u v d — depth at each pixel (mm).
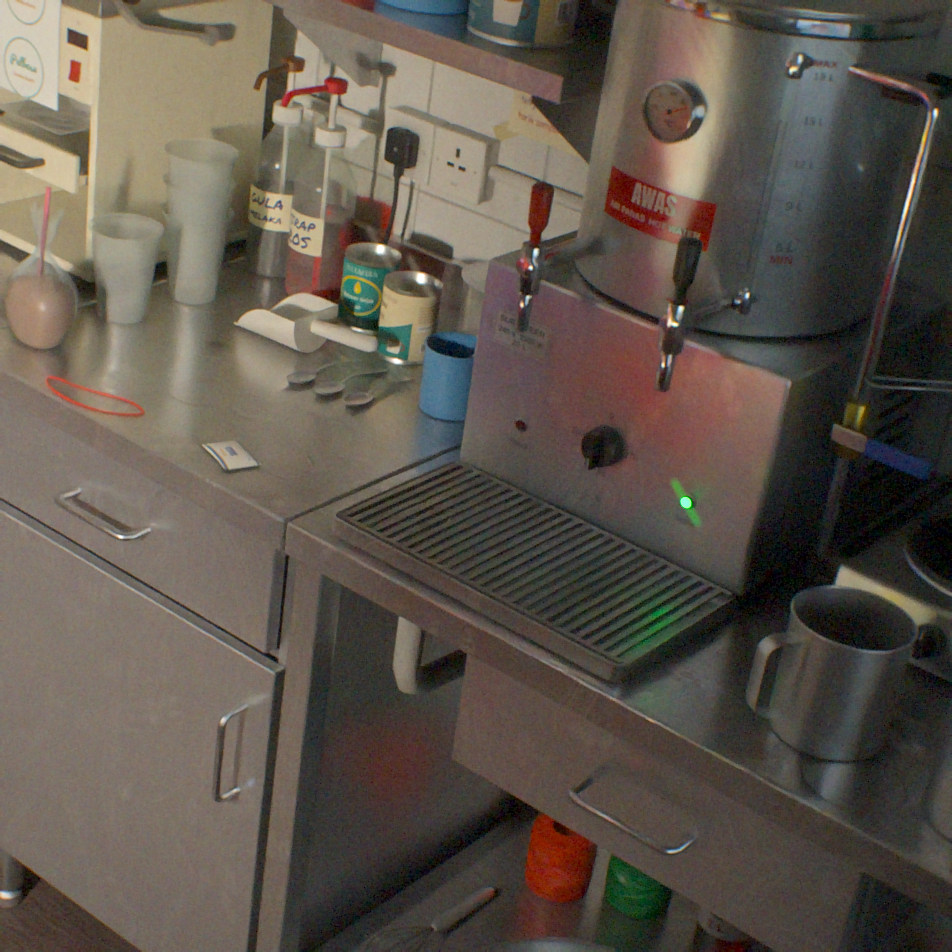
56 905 2830
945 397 2275
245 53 2641
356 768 2426
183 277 2667
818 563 2150
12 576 2483
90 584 2381
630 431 2057
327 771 2375
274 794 2265
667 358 1911
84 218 2749
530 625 1932
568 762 1949
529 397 2132
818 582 2119
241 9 2603
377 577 2031
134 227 2607
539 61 2266
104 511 2321
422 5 2389
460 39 2311
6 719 2588
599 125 2039
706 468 2008
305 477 2192
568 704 1909
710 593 2016
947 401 2274
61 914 2814
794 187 1919
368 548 2049
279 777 2250
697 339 1978
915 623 1811
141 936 2532
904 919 1901
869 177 1948
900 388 1897
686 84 1897
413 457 2268
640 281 2005
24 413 2366
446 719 2556
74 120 2688
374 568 2033
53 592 2436
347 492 2174
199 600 2254
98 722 2455
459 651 2310
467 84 2589
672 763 1846
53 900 2838
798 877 1804
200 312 2567
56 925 2793
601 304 2036
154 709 2372
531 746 1975
